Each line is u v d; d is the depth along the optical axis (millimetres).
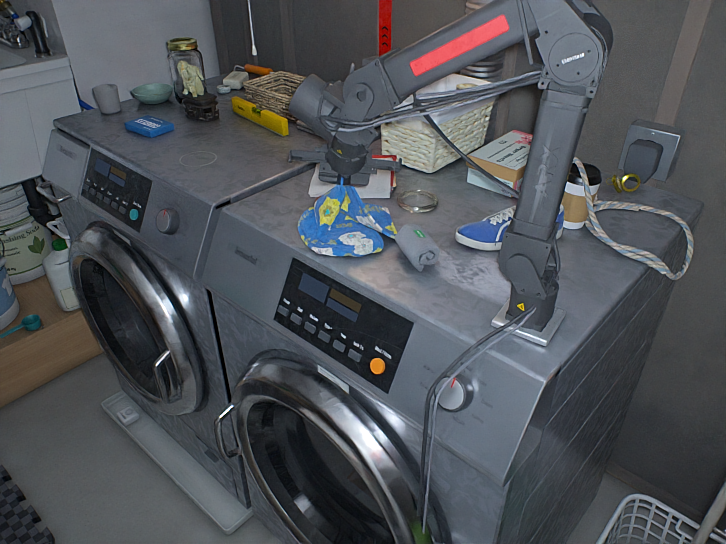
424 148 1211
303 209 1112
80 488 1737
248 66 1824
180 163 1284
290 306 1005
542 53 602
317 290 969
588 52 584
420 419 850
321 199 1001
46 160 1522
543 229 722
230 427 1444
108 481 1756
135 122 1442
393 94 710
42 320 2032
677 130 1210
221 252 1114
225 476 1640
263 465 1268
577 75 598
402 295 889
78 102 1804
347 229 1020
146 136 1411
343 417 941
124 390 1994
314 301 973
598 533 1619
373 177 1171
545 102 641
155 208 1241
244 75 1724
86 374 2123
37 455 1834
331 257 975
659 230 1046
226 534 1608
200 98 1470
